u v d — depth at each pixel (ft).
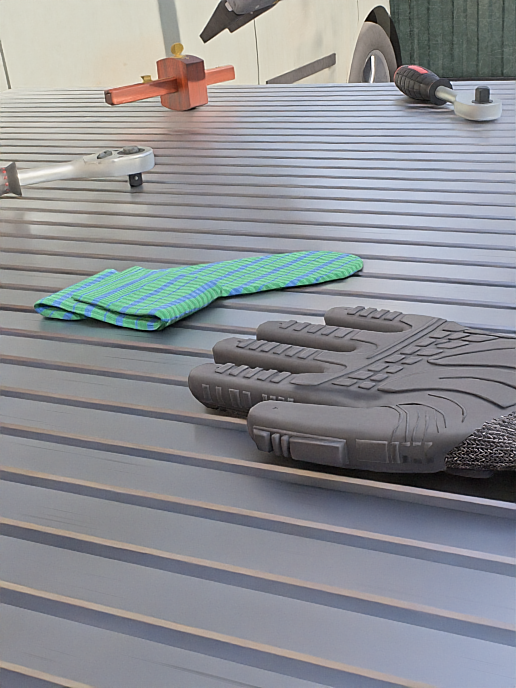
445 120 3.579
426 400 1.337
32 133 4.052
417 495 1.303
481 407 1.290
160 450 1.464
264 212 2.625
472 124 3.474
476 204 2.551
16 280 2.259
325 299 1.983
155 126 3.946
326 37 9.888
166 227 2.567
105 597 1.141
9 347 1.882
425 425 1.266
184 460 1.450
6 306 2.113
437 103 3.842
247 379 1.493
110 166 2.922
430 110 3.799
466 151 3.099
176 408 1.582
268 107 4.144
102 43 6.359
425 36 15.491
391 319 1.627
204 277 2.125
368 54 11.229
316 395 1.412
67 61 6.033
